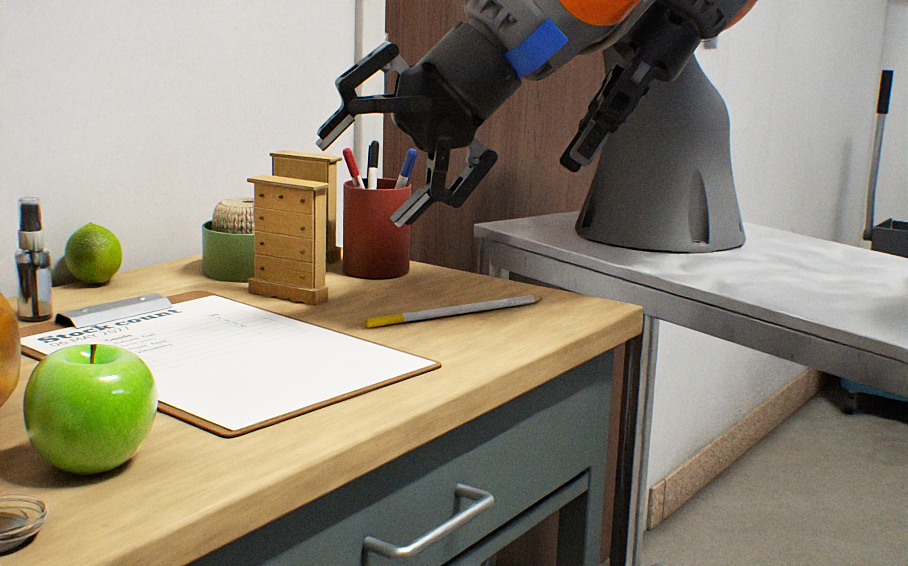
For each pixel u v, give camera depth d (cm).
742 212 279.3
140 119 123.8
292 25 140.6
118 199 123.2
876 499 282.2
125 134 122.5
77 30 115.4
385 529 88.3
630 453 201.2
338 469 79.5
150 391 73.5
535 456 106.7
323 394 88.1
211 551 70.4
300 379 91.1
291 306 112.5
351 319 109.0
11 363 77.6
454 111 99.4
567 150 116.6
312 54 144.4
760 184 286.5
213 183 134.2
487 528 101.5
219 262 120.4
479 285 122.8
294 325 105.0
